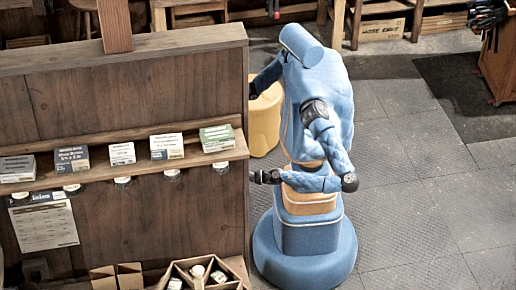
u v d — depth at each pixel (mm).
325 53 3442
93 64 2324
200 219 2896
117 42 2298
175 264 2763
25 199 2493
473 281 4107
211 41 2374
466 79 5429
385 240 4318
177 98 2483
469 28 5909
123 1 2209
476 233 4359
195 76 2440
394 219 4436
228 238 3006
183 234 2931
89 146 2511
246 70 2469
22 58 2303
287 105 3478
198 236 2958
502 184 4652
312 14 5933
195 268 2606
